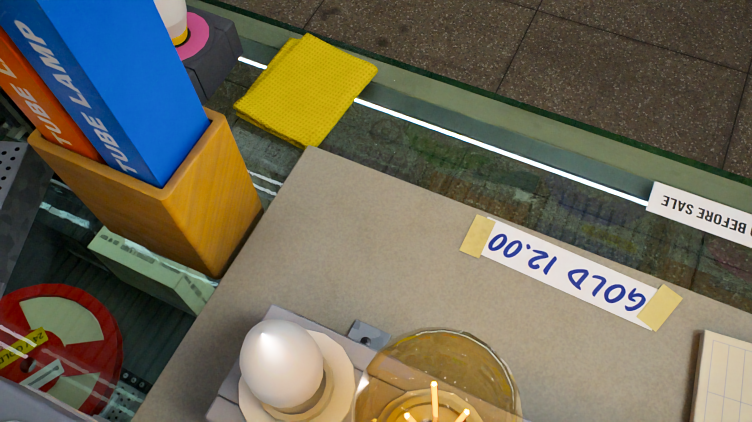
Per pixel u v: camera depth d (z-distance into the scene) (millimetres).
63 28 238
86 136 320
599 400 362
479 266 404
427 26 1825
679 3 1835
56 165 363
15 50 273
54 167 368
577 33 1792
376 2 1879
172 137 327
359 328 385
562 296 393
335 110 481
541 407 361
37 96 303
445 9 1855
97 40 255
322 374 295
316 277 405
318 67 503
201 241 380
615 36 1782
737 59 1727
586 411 359
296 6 1883
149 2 274
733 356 364
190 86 325
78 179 367
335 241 417
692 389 363
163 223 364
